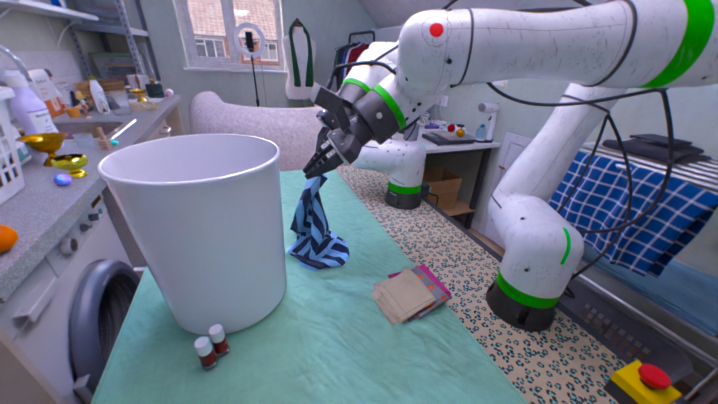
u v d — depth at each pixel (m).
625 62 0.402
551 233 0.557
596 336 0.644
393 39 3.013
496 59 0.414
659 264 0.908
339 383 0.520
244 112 1.510
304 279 0.754
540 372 0.559
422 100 0.538
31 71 1.385
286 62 2.991
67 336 0.738
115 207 1.291
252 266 0.541
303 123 1.536
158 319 0.621
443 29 0.401
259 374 0.527
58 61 1.870
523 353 0.594
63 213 0.681
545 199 0.705
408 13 2.739
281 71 3.245
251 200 0.484
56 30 1.917
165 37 2.745
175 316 0.573
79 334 0.733
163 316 0.629
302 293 0.709
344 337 0.605
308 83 3.067
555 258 0.556
